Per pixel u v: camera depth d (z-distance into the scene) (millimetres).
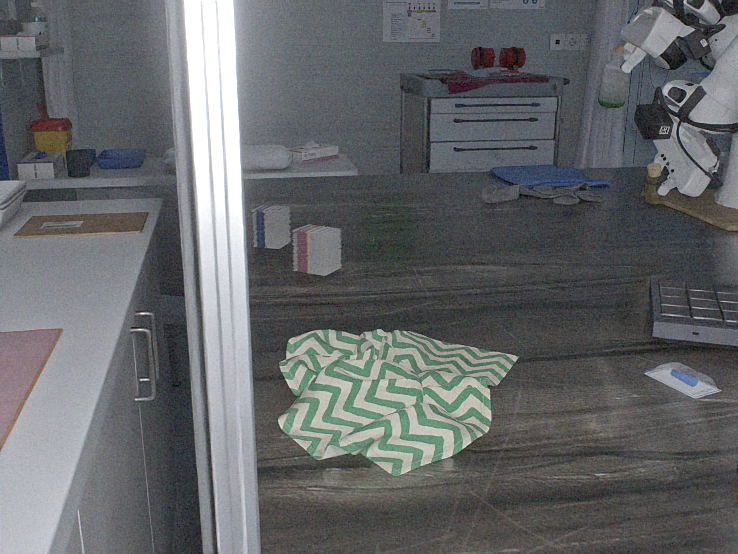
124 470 1197
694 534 605
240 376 348
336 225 1526
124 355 1261
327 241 1210
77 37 3776
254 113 4027
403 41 4045
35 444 772
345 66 4035
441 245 1391
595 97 4173
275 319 1042
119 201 1821
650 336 989
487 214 1618
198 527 2131
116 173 2929
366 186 1890
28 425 809
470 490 662
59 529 656
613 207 1683
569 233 1474
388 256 1325
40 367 943
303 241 1225
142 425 1443
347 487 666
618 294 1143
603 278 1214
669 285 1070
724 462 705
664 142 1433
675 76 4360
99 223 1604
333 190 1844
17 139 2918
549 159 3774
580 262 1295
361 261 1297
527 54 4179
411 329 1010
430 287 1170
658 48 1388
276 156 2946
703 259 1314
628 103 4335
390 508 637
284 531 608
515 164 3752
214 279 333
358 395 766
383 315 1058
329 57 4008
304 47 3972
